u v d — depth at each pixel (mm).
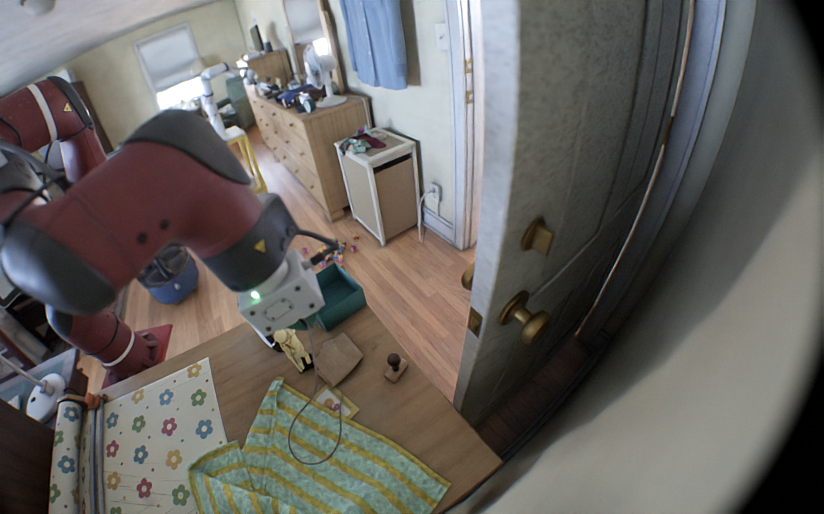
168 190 186
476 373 465
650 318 355
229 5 4369
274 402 459
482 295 332
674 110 516
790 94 78
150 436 413
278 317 304
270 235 273
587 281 670
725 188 233
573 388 844
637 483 67
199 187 209
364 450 385
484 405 772
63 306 126
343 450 389
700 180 509
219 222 228
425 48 1273
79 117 347
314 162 1923
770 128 111
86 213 139
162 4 3090
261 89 2865
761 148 126
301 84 2817
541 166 244
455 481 325
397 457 369
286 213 304
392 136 1766
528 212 269
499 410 970
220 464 371
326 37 1891
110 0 2033
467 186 1477
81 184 148
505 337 441
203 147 210
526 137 212
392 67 1354
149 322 1629
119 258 155
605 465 112
